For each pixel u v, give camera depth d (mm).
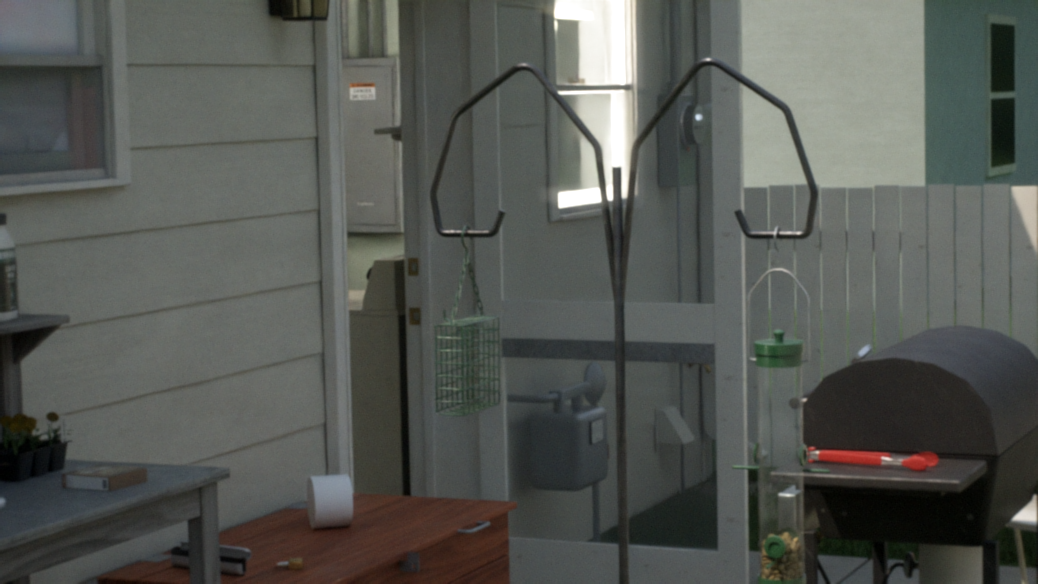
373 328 7702
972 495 4777
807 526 5004
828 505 4907
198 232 5806
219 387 5914
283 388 6225
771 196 9539
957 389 4751
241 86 5993
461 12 7230
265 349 6124
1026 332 9180
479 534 5958
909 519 4846
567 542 7207
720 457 6962
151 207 5592
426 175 7318
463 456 7369
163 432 5661
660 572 7082
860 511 4883
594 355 7103
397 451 7709
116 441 5468
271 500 6166
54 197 5216
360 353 7730
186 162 5746
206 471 4771
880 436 4824
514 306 7209
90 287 5355
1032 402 5129
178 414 5727
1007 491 4941
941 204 9266
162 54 5626
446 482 7402
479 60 7182
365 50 9849
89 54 5380
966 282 9255
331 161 6365
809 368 9543
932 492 4546
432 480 7408
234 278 5967
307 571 5292
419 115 7307
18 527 4187
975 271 9237
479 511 6003
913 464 4612
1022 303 9176
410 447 7446
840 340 9481
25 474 4704
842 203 9424
